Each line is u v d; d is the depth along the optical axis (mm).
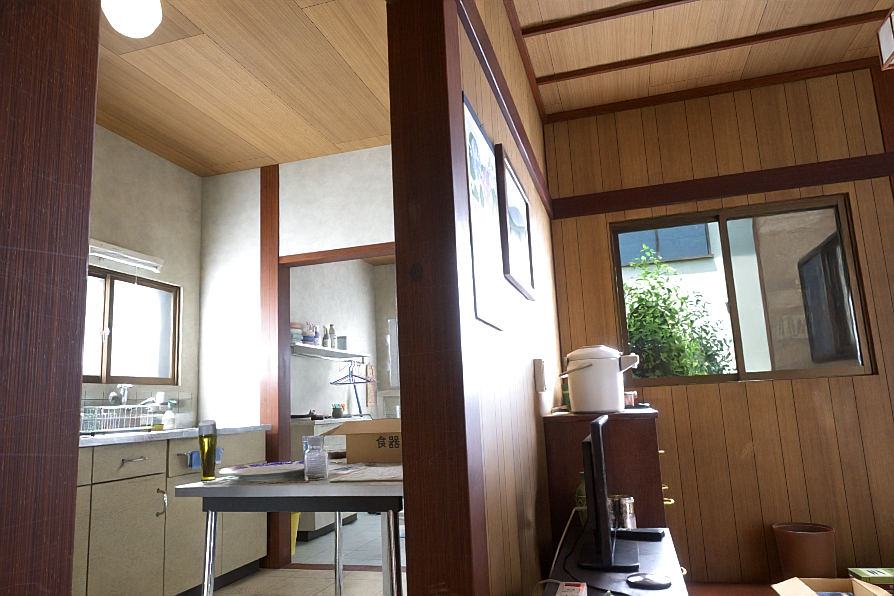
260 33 2495
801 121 2970
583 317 3134
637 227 3185
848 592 2327
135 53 2589
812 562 2487
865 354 2777
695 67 2917
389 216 3535
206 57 2643
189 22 2404
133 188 3387
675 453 2916
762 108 3031
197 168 3813
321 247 3634
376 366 6447
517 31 2491
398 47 1355
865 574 2466
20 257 332
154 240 3505
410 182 1299
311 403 5059
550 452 2264
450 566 1157
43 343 341
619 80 3002
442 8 1338
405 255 1277
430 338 1235
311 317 5195
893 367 2713
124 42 2510
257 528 3329
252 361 3657
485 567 1234
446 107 1300
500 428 1538
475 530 1187
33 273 339
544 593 1397
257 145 3529
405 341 1249
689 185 3057
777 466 2786
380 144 3596
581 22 2481
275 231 3734
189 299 3744
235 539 3141
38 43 356
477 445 1264
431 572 1166
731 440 2856
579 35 2615
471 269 1360
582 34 2609
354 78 2867
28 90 346
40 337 339
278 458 3506
